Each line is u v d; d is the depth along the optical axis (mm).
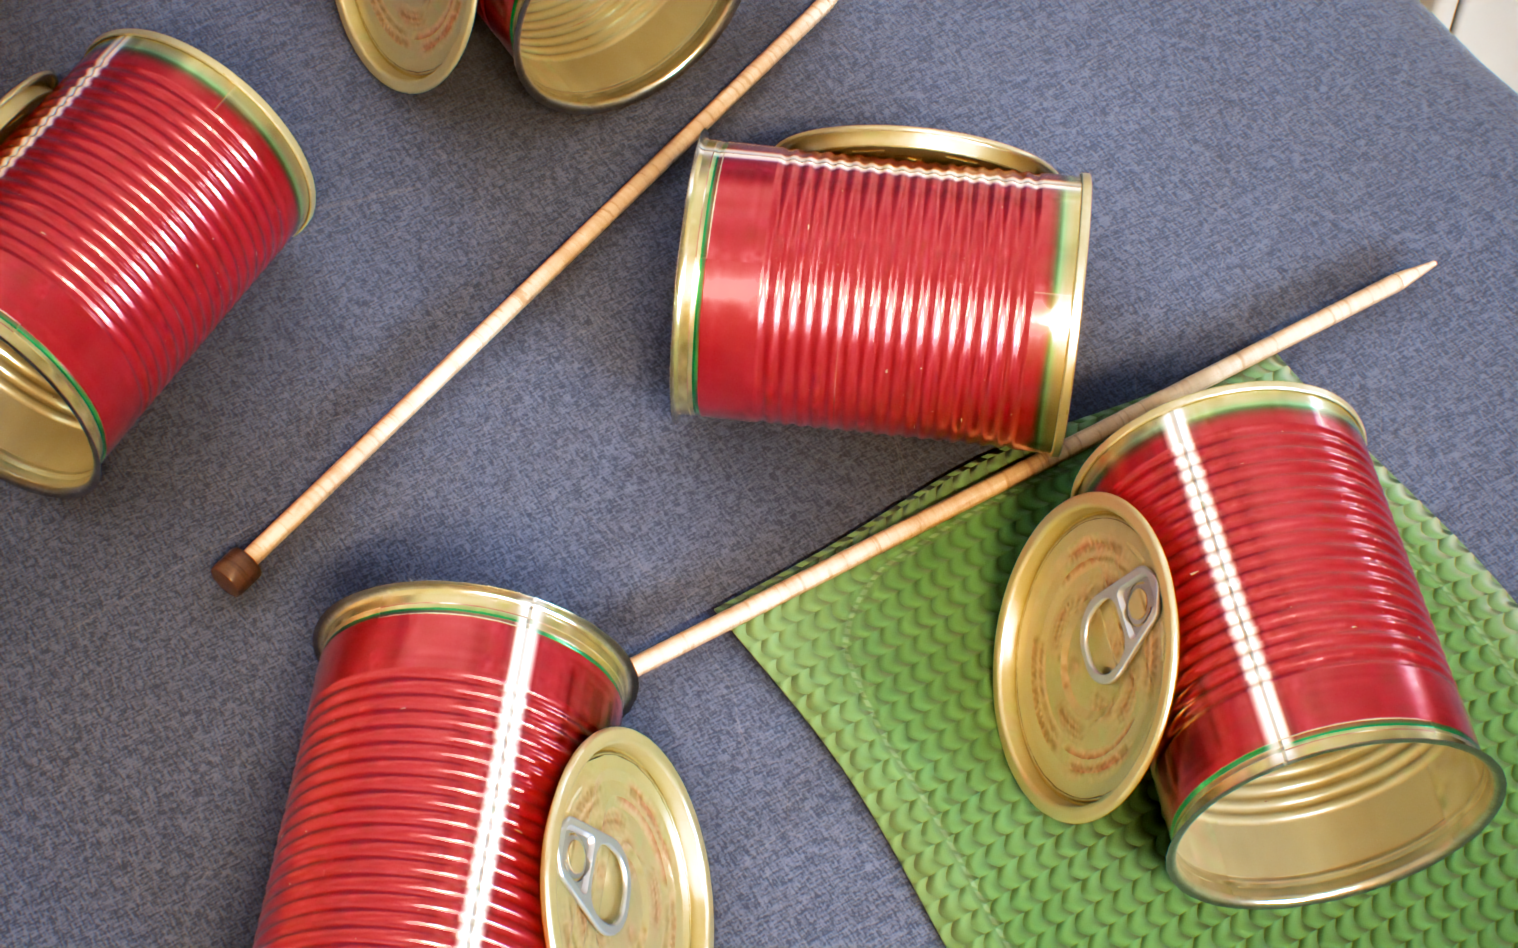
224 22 965
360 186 923
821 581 823
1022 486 847
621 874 734
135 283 812
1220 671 721
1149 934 762
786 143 852
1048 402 803
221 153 835
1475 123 932
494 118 940
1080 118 937
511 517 848
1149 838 779
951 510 835
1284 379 870
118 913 773
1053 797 772
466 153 931
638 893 741
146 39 847
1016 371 799
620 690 753
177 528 847
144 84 835
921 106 940
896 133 830
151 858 782
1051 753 779
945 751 795
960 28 961
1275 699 709
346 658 731
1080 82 946
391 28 943
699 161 816
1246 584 729
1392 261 899
